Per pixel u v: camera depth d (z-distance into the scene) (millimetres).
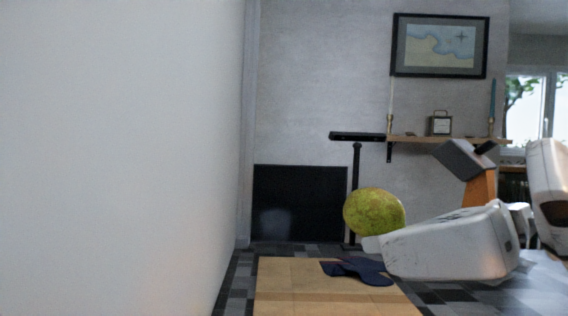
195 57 498
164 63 360
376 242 382
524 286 973
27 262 167
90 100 219
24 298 166
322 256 1175
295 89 2030
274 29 2014
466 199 360
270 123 2035
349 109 2041
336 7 2017
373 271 1008
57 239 191
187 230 498
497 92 2056
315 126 2041
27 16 159
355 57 2030
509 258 301
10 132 153
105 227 247
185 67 445
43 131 175
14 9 151
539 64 3968
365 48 2029
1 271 151
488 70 2050
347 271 1002
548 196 267
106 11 233
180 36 416
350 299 853
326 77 2031
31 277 170
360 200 409
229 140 933
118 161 262
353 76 2034
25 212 164
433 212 2077
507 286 970
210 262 720
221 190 826
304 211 1818
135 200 299
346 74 2033
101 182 238
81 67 207
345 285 935
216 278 821
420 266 294
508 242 311
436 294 906
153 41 326
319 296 864
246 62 1238
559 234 287
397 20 2006
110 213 254
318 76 2030
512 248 314
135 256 306
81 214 214
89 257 226
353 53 2029
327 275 1000
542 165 280
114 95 251
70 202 202
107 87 240
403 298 867
